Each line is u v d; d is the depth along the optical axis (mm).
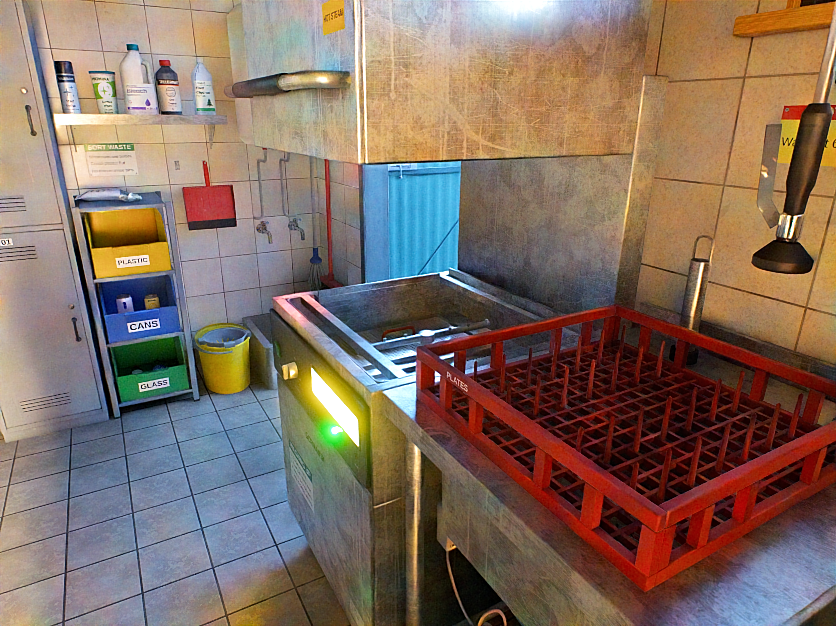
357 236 2771
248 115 2578
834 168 938
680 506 568
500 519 732
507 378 1041
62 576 1682
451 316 1804
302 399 1388
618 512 687
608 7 1013
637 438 800
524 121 997
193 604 1587
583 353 1161
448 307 1820
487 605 1381
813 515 702
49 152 2129
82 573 1693
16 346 2269
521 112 988
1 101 2014
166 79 2484
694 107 1135
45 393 2374
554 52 984
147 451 2310
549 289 1454
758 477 638
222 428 2483
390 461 1082
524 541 692
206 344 2951
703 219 1158
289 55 1059
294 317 1386
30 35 2065
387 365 1121
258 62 1245
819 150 701
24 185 2122
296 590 1636
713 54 1084
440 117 912
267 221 2921
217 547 1798
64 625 1520
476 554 965
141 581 1665
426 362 935
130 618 1542
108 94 2423
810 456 717
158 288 2862
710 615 560
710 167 1126
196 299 3013
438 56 878
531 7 934
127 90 2420
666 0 1150
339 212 2929
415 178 3486
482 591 1353
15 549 1785
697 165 1150
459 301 1821
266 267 3153
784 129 990
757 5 1001
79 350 2389
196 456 2278
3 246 2146
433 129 912
